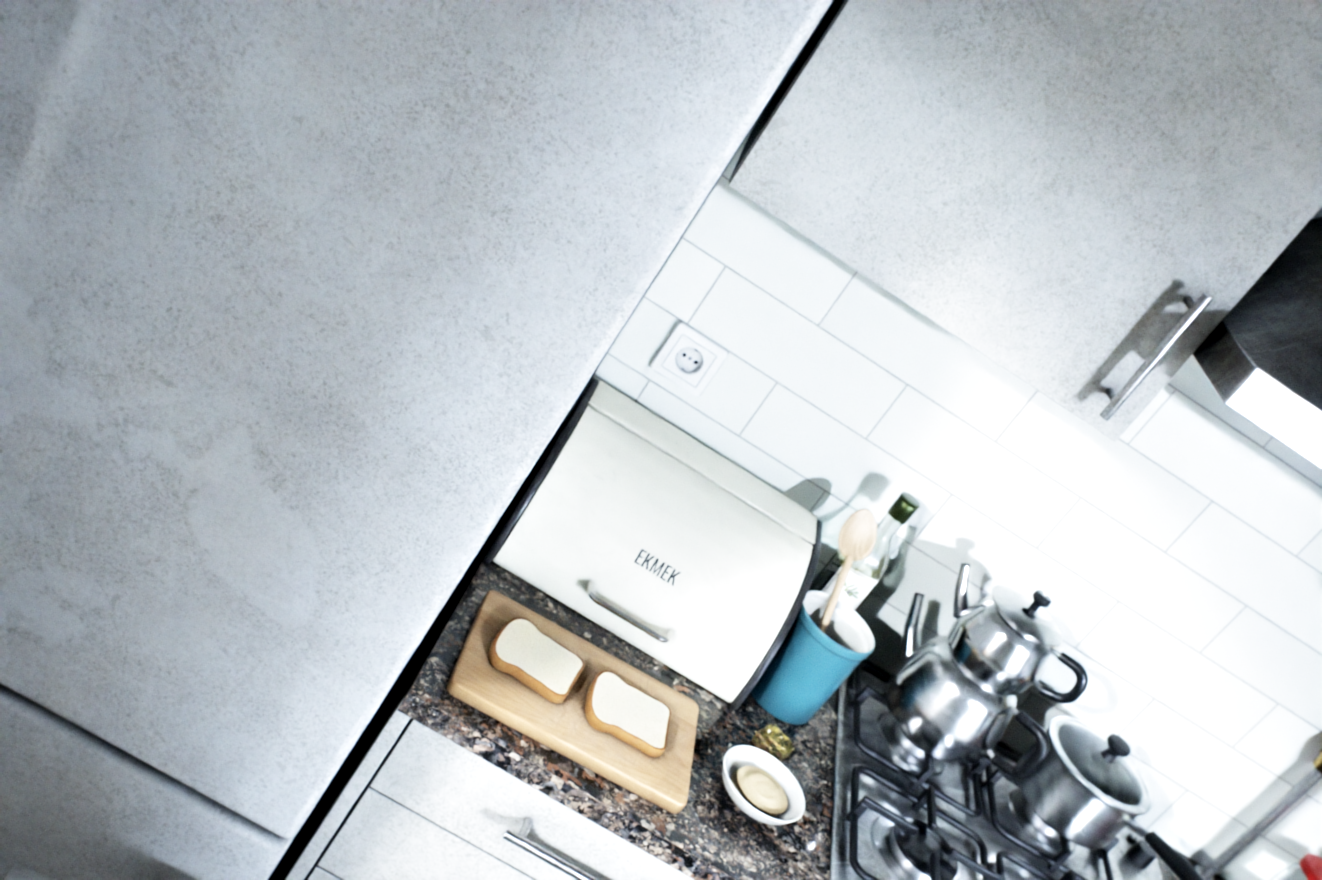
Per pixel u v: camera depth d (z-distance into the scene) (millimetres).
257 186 1146
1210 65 1357
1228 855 2108
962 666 1828
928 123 1410
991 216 1444
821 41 1388
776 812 1594
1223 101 1370
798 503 1973
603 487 1717
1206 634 1992
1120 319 1477
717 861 1504
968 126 1407
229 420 1244
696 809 1555
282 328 1199
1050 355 1503
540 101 1089
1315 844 2129
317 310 1188
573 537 1699
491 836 1562
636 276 1143
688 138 1089
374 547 1286
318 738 1391
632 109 1084
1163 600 1976
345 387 1217
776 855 1572
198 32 1096
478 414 1214
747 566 1753
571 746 1489
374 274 1168
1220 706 2041
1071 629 2013
